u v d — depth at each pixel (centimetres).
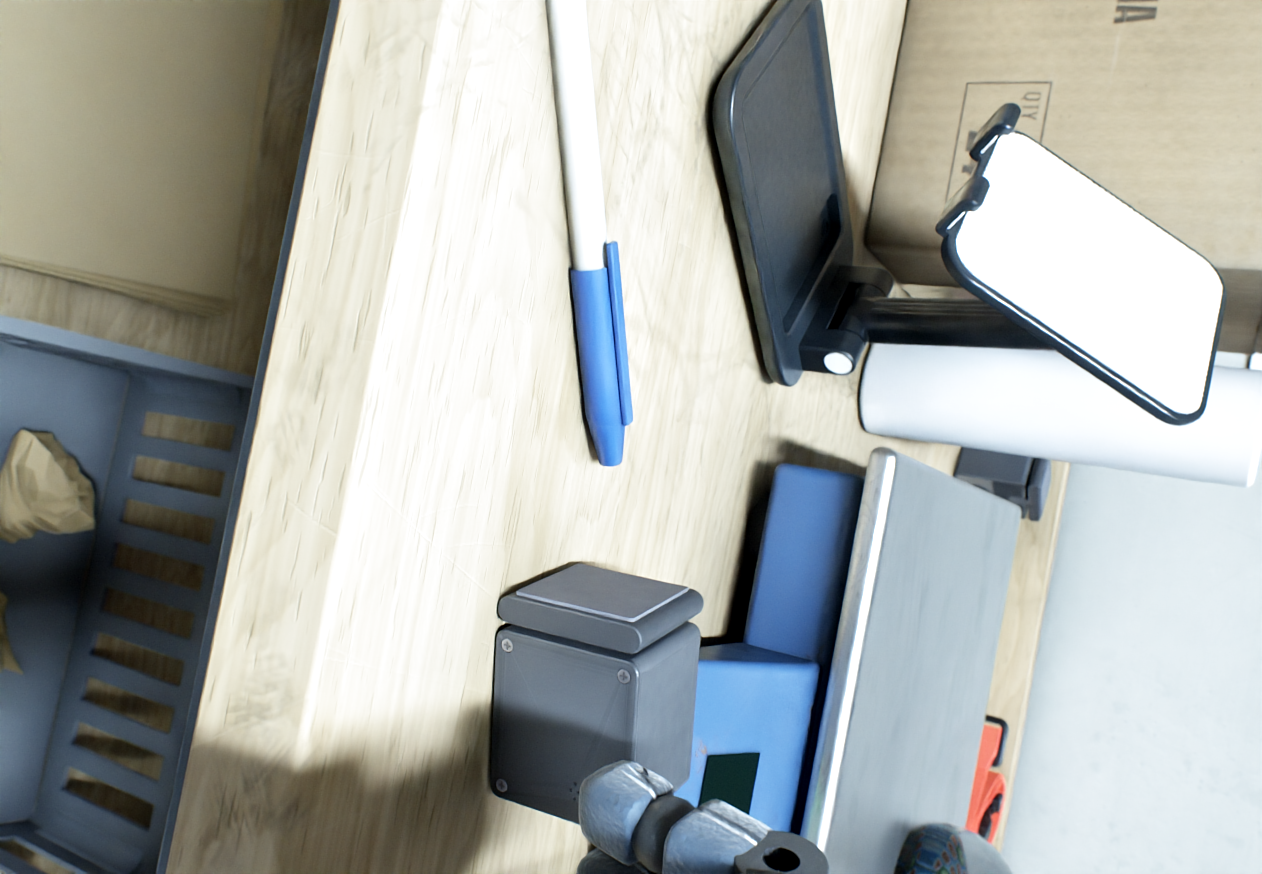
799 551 37.7
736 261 35.7
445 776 25.6
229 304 98.4
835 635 37.0
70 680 91.2
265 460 22.5
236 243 97.2
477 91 22.8
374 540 22.1
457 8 21.9
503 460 25.7
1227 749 69.1
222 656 22.4
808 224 38.5
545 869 30.6
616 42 27.3
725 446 37.2
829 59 37.2
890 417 49.2
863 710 36.7
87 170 84.4
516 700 26.4
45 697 90.3
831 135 38.6
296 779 21.3
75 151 83.3
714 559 37.9
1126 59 42.7
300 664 21.4
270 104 102.0
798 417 43.2
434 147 21.9
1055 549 74.5
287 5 102.0
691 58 30.9
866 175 46.1
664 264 31.3
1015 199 34.2
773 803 35.0
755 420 39.3
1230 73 41.0
